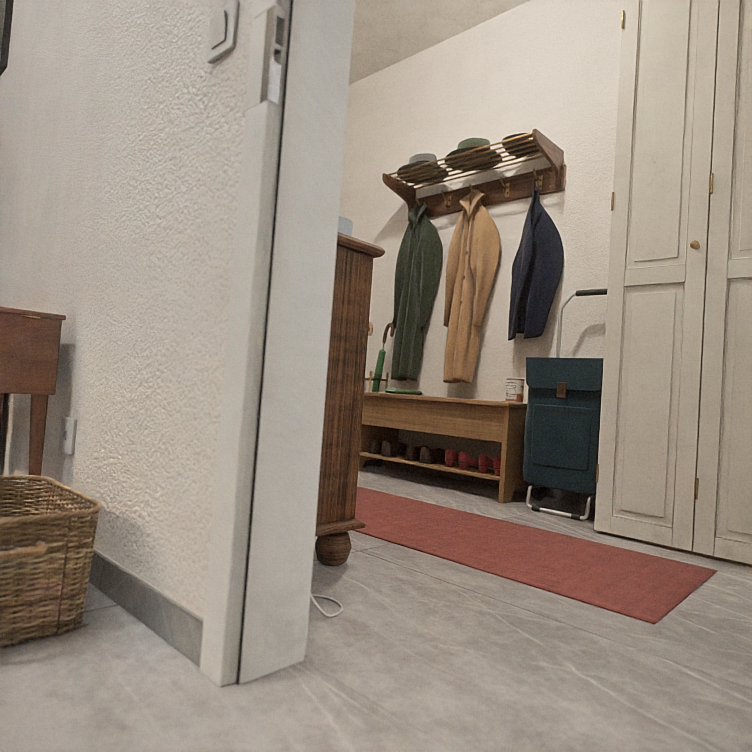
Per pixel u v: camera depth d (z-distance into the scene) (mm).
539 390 2454
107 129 1395
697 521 1856
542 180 2941
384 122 3814
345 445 1471
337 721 788
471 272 3131
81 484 1333
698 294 1907
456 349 3047
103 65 1450
